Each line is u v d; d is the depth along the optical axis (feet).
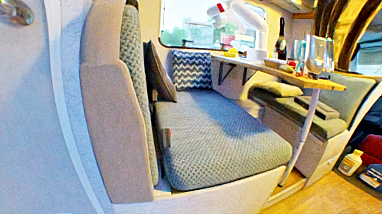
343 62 3.036
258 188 1.940
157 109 2.965
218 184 1.764
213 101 3.462
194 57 4.068
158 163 2.022
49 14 0.883
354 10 2.602
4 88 0.977
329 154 2.877
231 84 5.036
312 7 3.693
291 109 3.616
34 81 1.035
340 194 2.826
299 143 2.545
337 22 2.741
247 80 4.899
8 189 1.311
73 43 1.050
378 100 4.420
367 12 2.643
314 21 3.366
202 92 4.097
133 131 1.100
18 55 0.926
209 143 1.994
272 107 4.509
